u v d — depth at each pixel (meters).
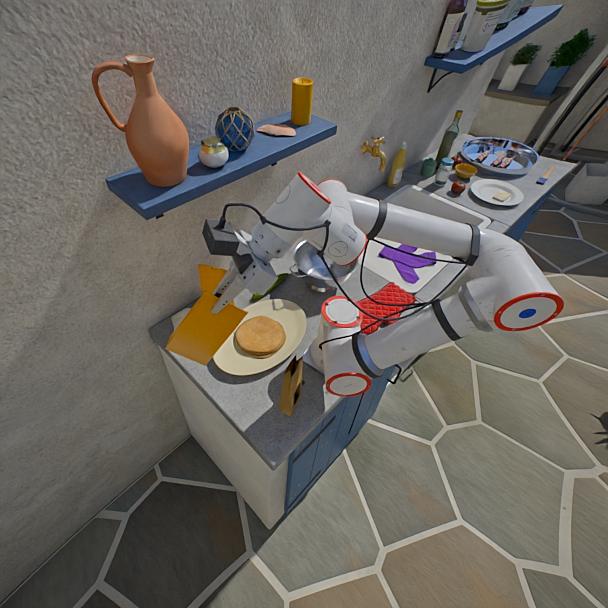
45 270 0.895
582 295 2.652
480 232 0.829
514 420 2.002
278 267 1.479
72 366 1.110
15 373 0.992
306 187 0.618
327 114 1.332
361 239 0.702
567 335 2.407
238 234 0.674
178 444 1.997
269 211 0.657
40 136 0.750
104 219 0.931
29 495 1.295
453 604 1.514
